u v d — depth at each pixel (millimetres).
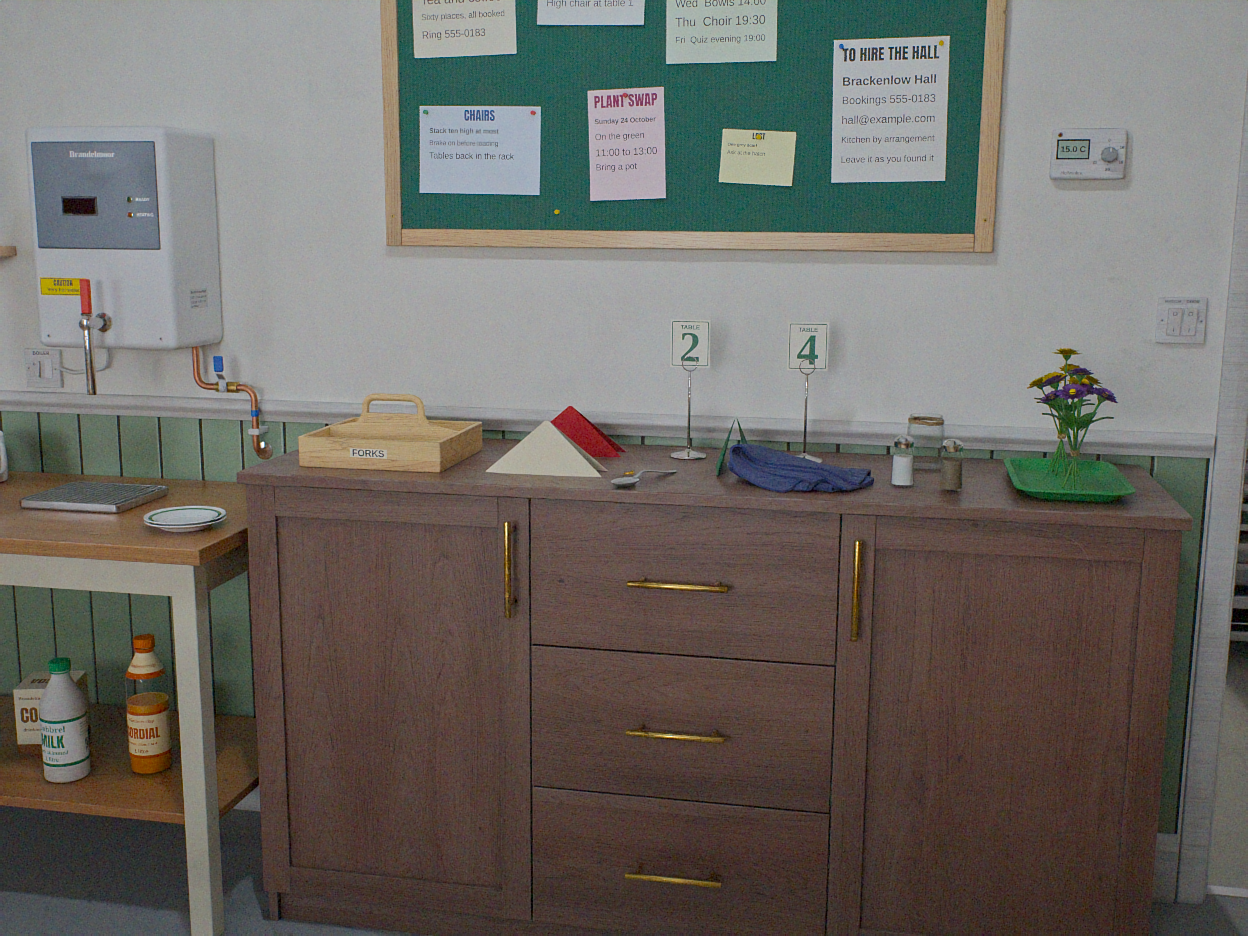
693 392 2637
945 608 2145
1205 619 2505
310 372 2792
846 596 2166
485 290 2685
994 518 2085
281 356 2799
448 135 2628
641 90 2538
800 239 2520
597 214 2599
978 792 2188
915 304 2522
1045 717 2144
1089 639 2108
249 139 2728
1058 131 2396
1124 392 2475
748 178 2527
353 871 2448
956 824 2205
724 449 2361
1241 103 2351
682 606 2225
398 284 2719
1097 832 2160
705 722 2253
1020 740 2159
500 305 2684
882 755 2209
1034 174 2440
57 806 2476
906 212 2483
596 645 2267
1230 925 2524
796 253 2550
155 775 2592
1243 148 2350
